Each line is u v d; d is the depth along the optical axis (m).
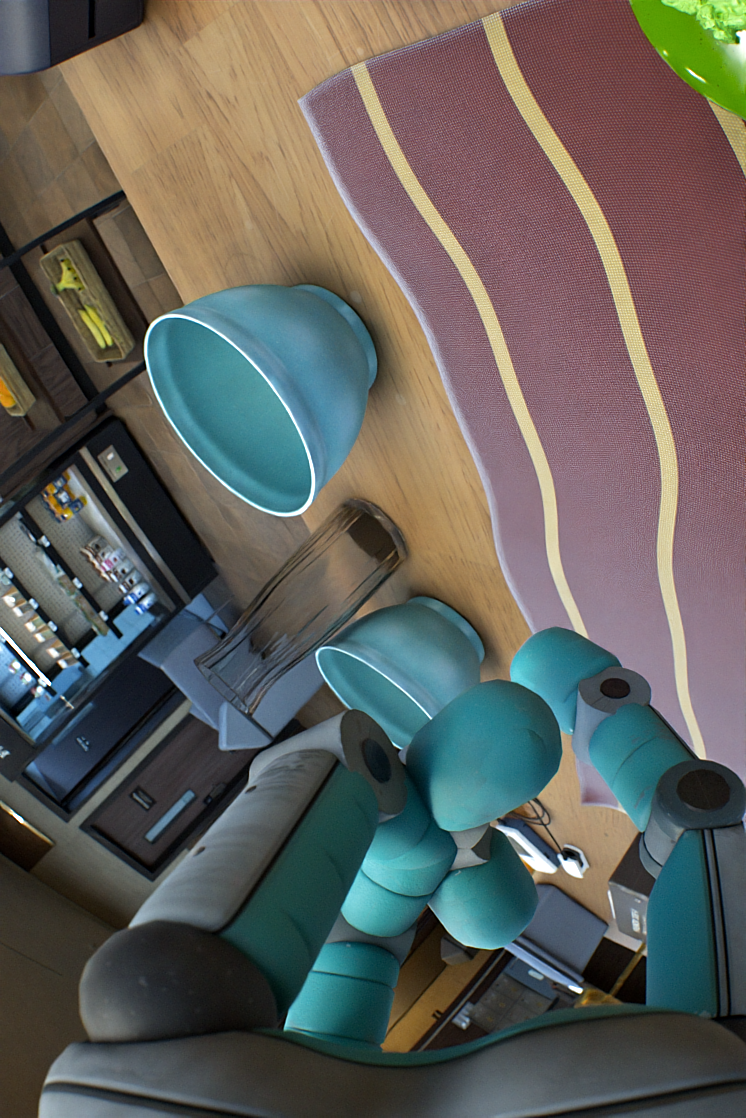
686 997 0.081
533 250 0.304
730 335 0.260
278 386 0.357
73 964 3.507
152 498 3.892
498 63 0.232
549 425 0.384
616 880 0.650
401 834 0.119
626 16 0.177
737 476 0.310
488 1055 0.050
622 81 0.204
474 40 0.228
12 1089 1.606
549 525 0.447
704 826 0.113
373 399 0.487
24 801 4.319
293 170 0.366
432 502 0.530
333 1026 0.116
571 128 0.238
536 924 1.042
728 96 0.115
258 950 0.065
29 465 3.415
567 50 0.207
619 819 0.706
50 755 5.136
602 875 0.885
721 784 0.121
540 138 0.252
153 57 0.350
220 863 0.077
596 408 0.351
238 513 3.469
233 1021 0.056
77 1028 2.632
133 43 0.347
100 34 0.295
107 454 3.628
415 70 0.260
